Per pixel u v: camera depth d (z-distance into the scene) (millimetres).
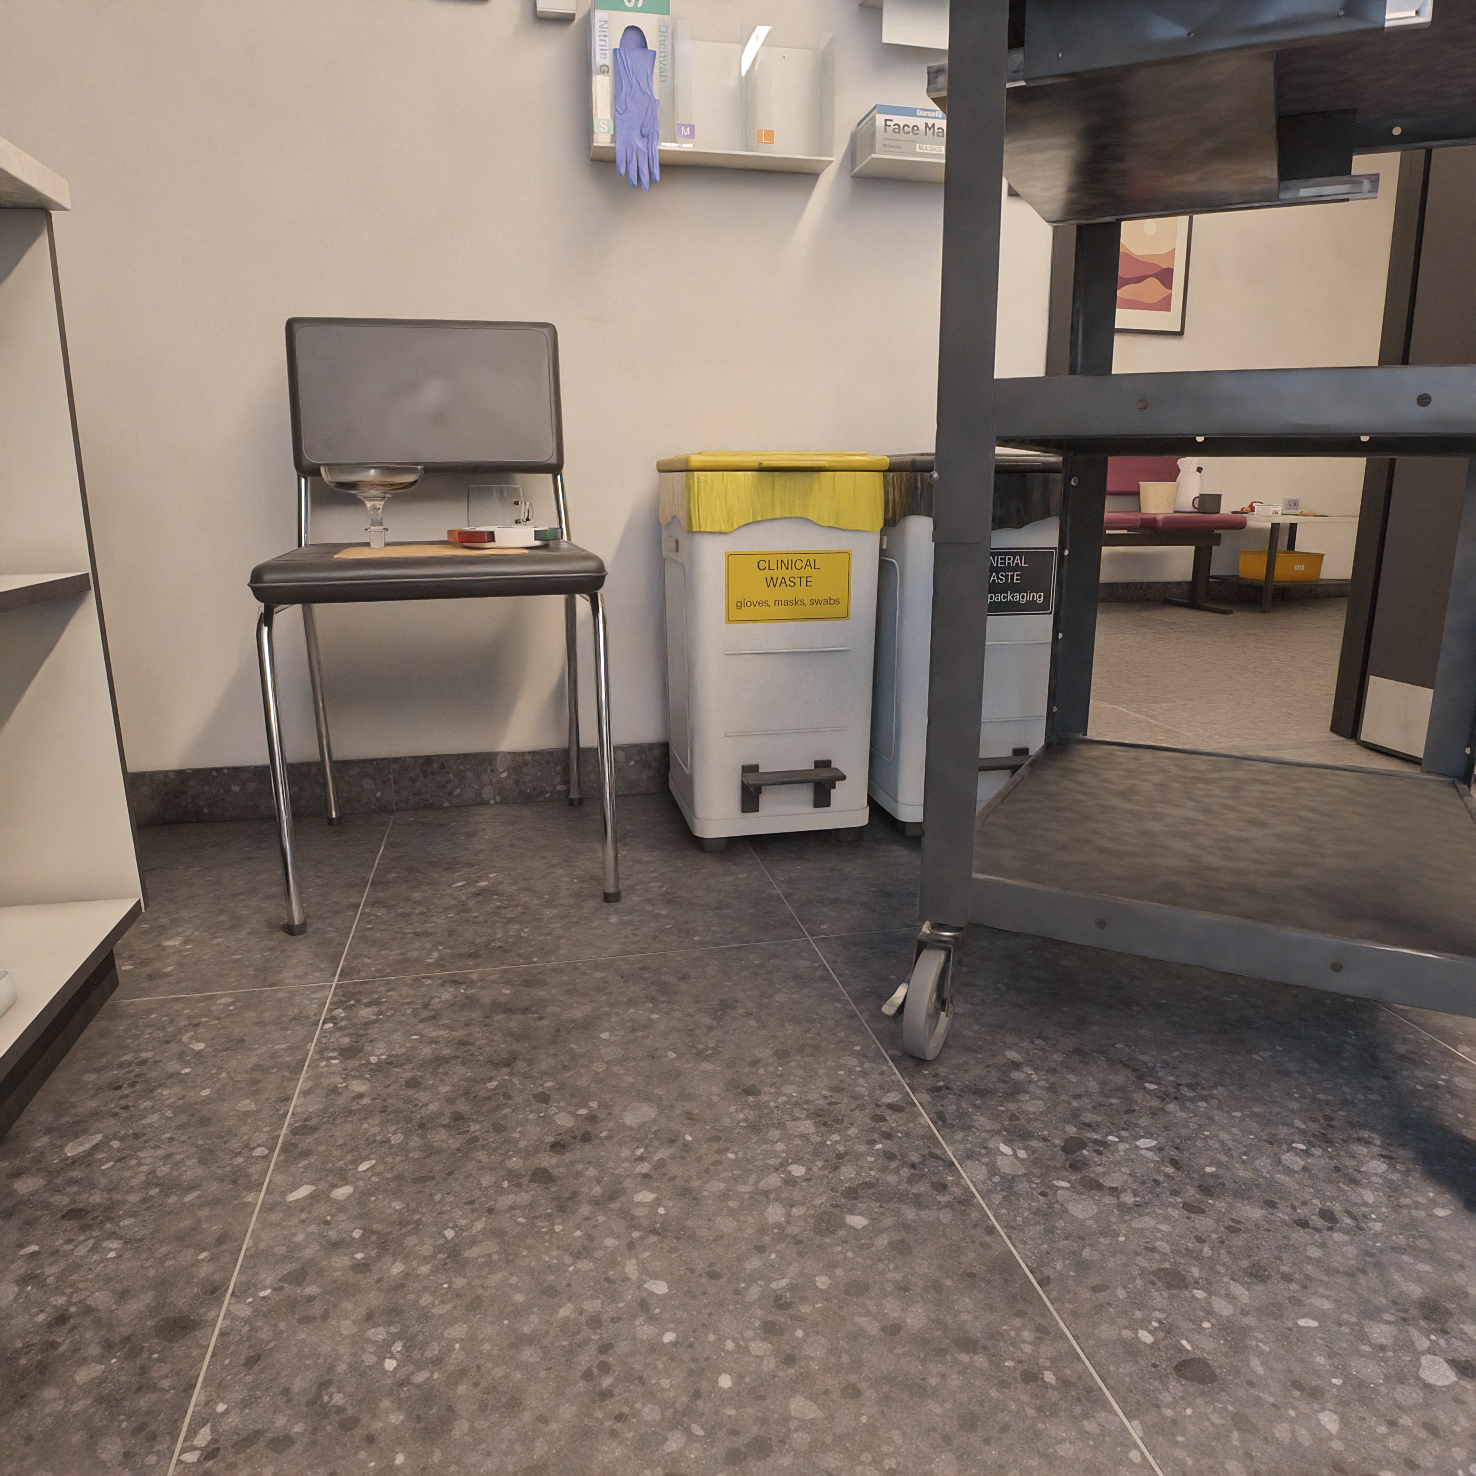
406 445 1605
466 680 1841
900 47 1730
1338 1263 761
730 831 1632
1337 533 5263
